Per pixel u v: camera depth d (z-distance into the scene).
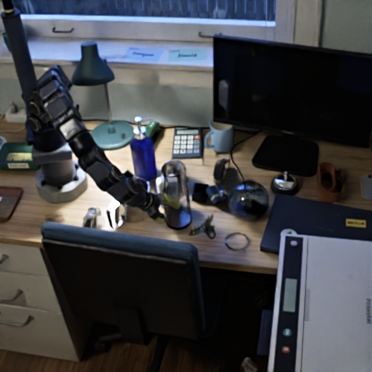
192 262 1.454
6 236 1.701
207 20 1.917
